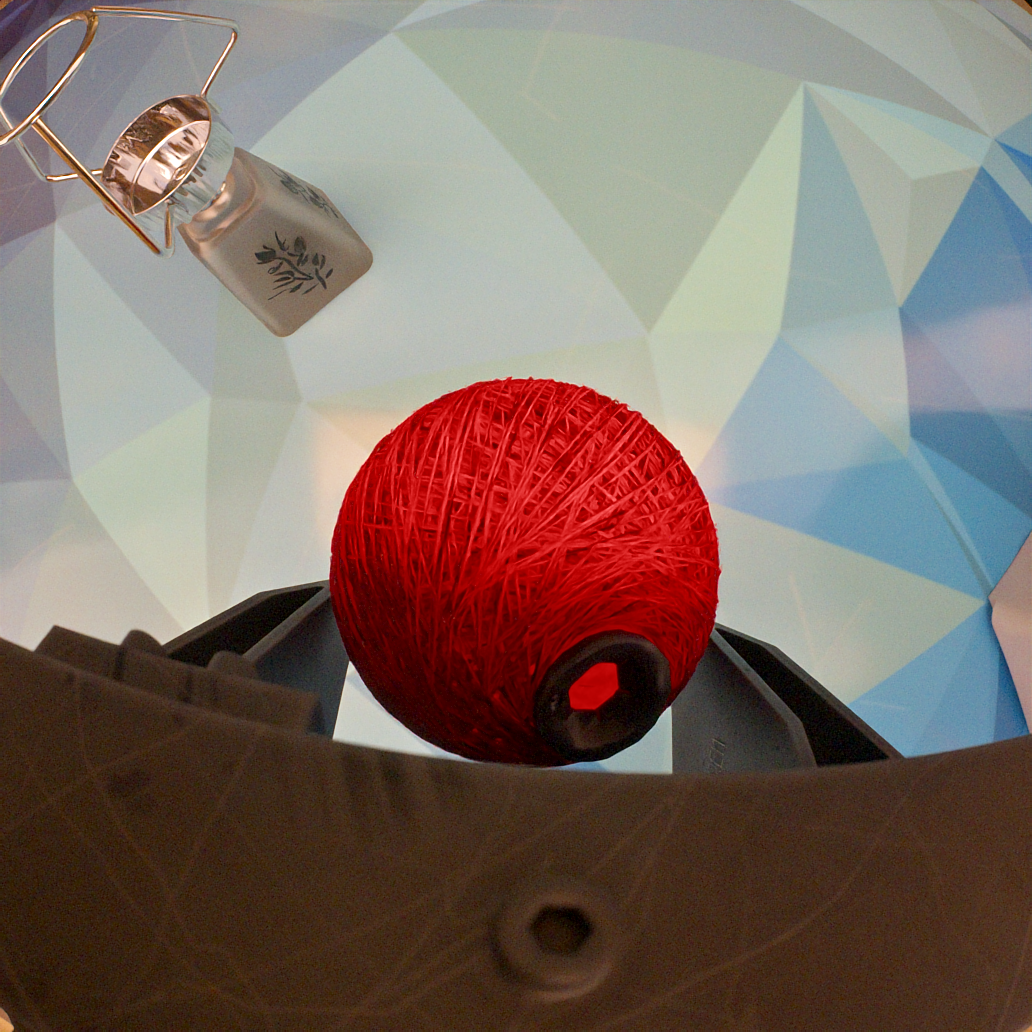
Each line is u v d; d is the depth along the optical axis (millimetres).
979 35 178
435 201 221
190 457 239
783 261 220
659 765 254
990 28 173
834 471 233
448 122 215
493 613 58
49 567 250
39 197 218
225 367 233
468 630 60
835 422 230
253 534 243
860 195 212
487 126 215
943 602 240
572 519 59
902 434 229
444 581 60
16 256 224
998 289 214
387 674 67
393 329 230
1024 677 219
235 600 248
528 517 59
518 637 59
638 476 64
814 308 223
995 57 180
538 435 64
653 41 204
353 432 236
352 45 208
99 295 228
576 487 61
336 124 215
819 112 206
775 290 222
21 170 214
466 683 60
